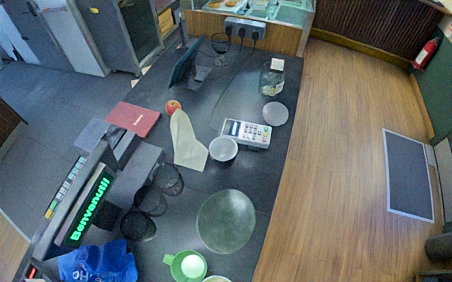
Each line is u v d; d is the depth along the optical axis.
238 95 0.852
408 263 1.167
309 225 1.406
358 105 2.052
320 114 1.974
